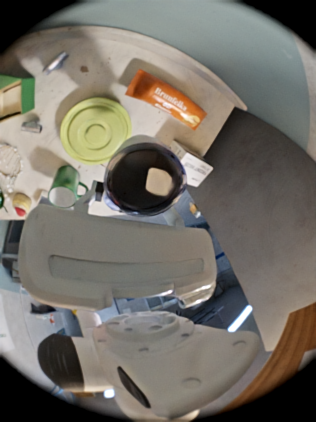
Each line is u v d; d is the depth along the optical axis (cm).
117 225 9.9
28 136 15.8
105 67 13.2
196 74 19.1
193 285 10.1
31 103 10.2
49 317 65.2
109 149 26.6
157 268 9.8
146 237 10.7
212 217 48.3
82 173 32.0
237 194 38.2
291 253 20.5
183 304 10.5
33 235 5.6
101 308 5.2
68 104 16.4
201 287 10.4
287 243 22.2
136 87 17.6
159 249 10.7
